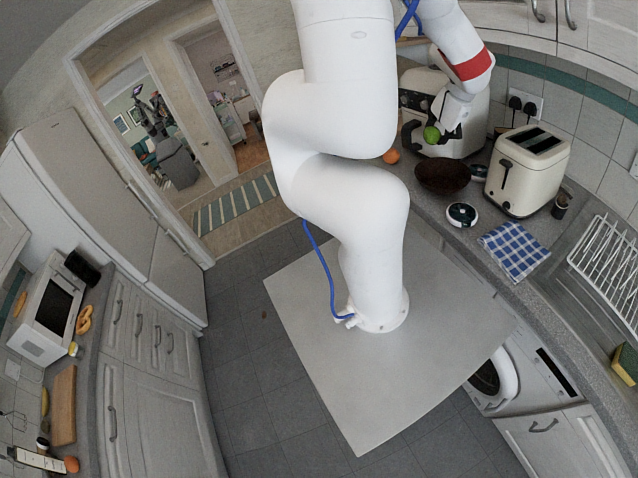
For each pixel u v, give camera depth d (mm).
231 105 3679
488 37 375
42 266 688
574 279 379
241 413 1182
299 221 2170
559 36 214
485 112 640
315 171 273
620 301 286
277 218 2285
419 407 326
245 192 2790
